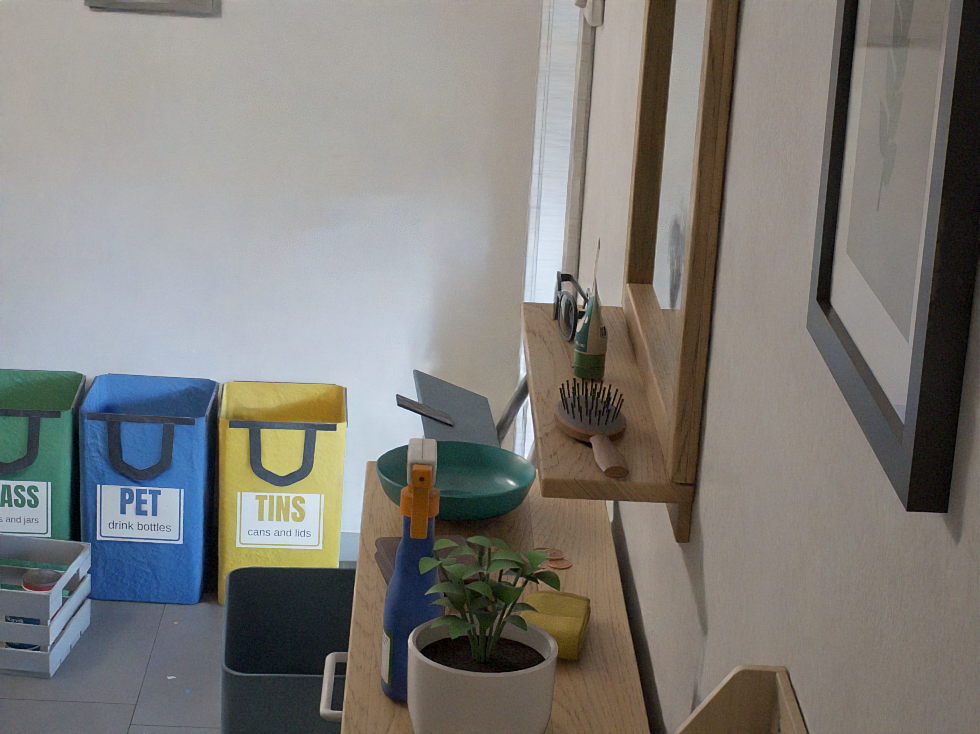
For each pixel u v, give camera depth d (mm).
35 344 4609
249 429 4371
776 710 1329
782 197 1447
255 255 4562
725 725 1349
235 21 4417
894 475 995
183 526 4438
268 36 4427
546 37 4159
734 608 1566
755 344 1530
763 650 1435
